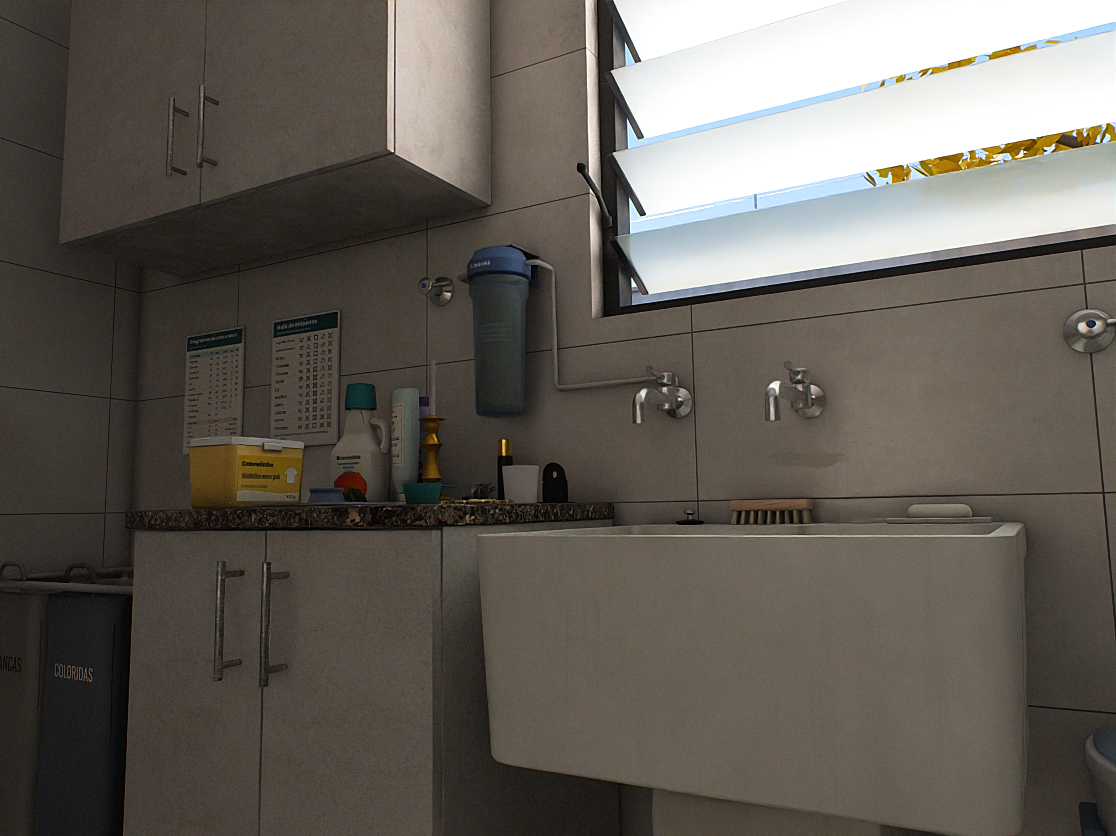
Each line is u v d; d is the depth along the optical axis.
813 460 1.378
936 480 1.285
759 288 1.502
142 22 1.873
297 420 1.964
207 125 1.726
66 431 2.109
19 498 2.000
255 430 2.039
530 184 1.706
